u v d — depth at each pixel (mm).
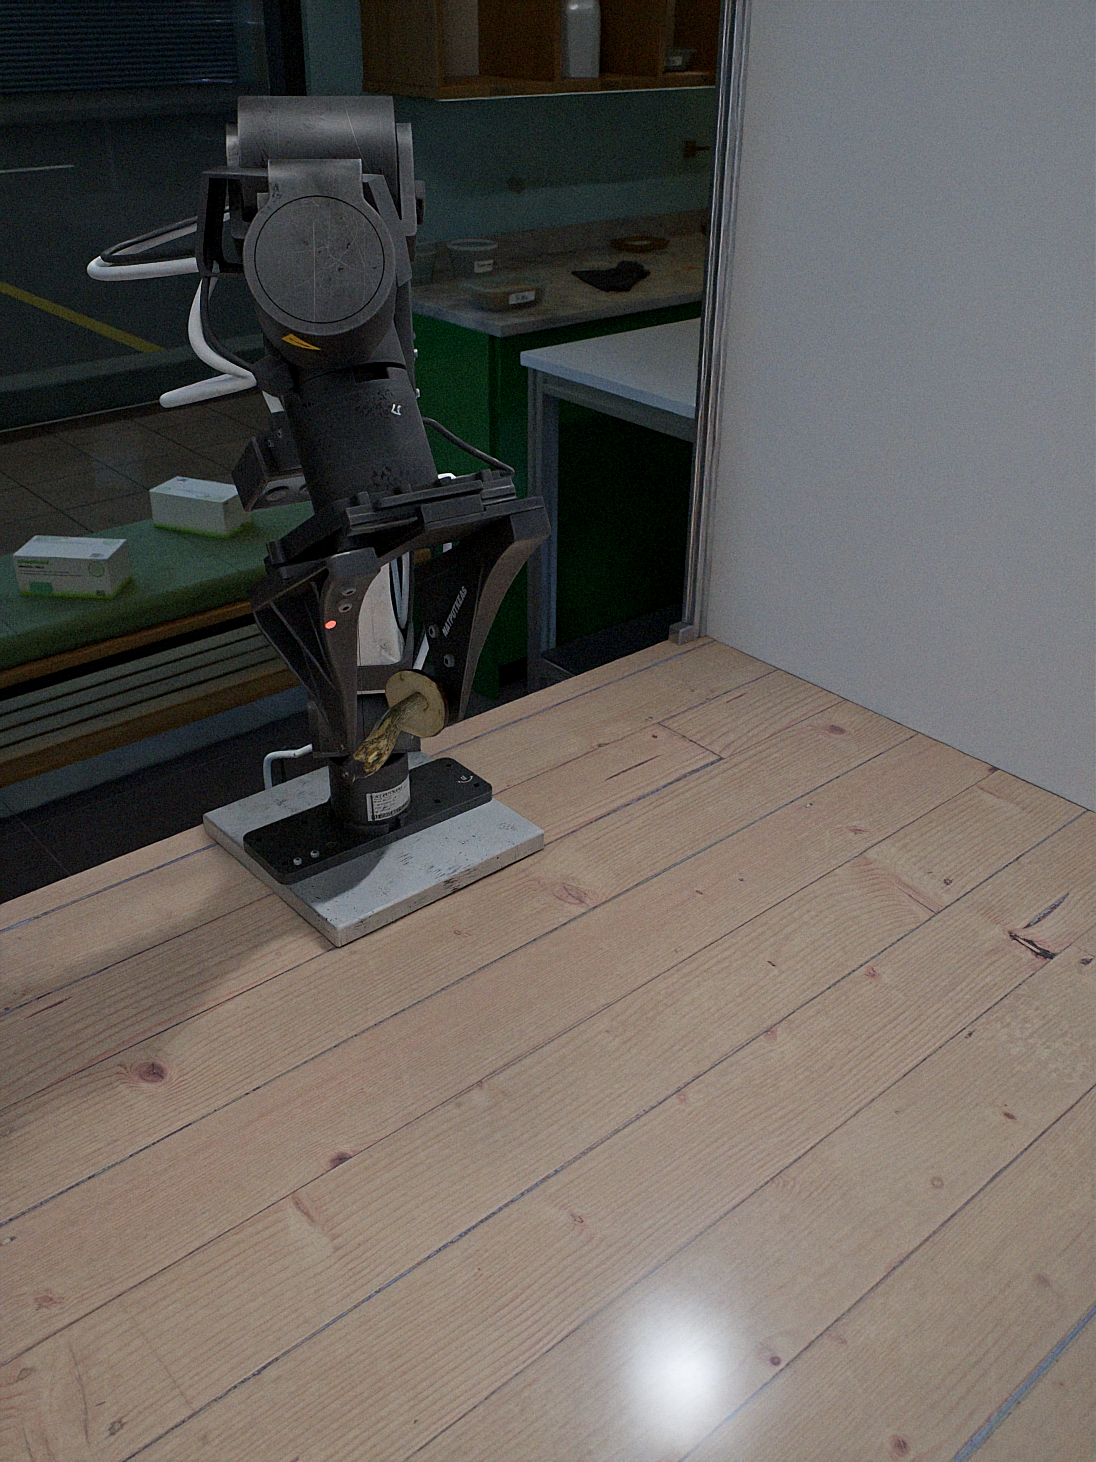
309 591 586
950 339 1091
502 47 2898
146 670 2876
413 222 575
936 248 1074
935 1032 892
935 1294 712
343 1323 693
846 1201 767
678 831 1099
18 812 2639
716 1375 669
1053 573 1088
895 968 949
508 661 3023
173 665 2886
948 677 1202
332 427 562
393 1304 703
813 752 1214
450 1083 846
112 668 2870
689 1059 867
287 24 2684
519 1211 758
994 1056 872
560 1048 875
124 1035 879
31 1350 675
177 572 2586
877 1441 639
